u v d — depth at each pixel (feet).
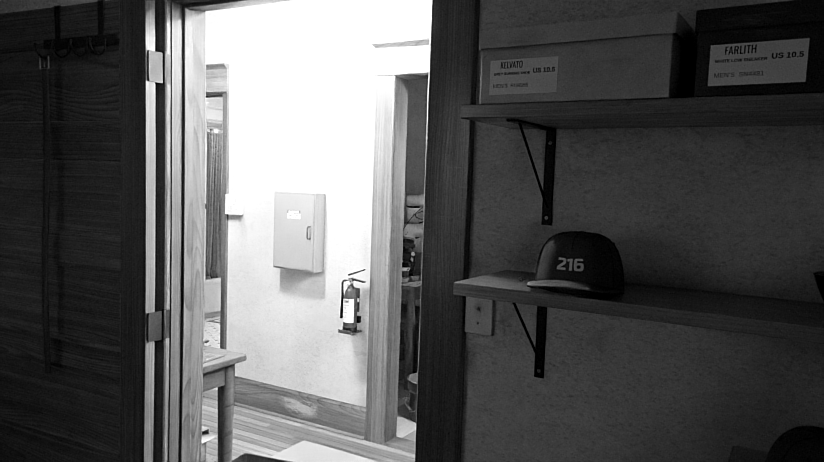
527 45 3.958
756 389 4.223
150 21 6.543
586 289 3.782
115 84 6.805
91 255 7.064
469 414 5.251
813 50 3.249
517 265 4.983
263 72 13.616
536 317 4.929
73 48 6.751
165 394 6.989
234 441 12.479
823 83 3.235
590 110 3.797
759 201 4.159
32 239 7.520
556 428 4.896
